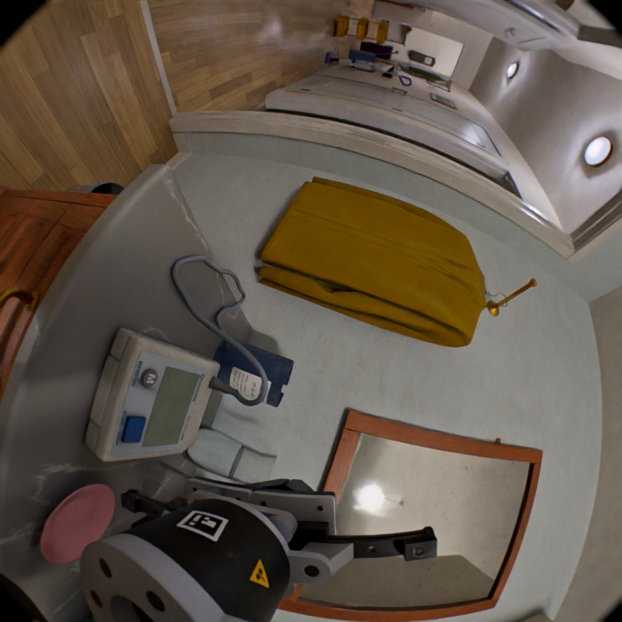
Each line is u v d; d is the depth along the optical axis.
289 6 0.778
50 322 0.092
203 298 0.299
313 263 0.564
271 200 0.765
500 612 0.243
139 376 0.156
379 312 0.530
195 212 0.727
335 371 0.557
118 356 0.149
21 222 0.163
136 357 0.152
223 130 0.745
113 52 0.290
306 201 0.655
